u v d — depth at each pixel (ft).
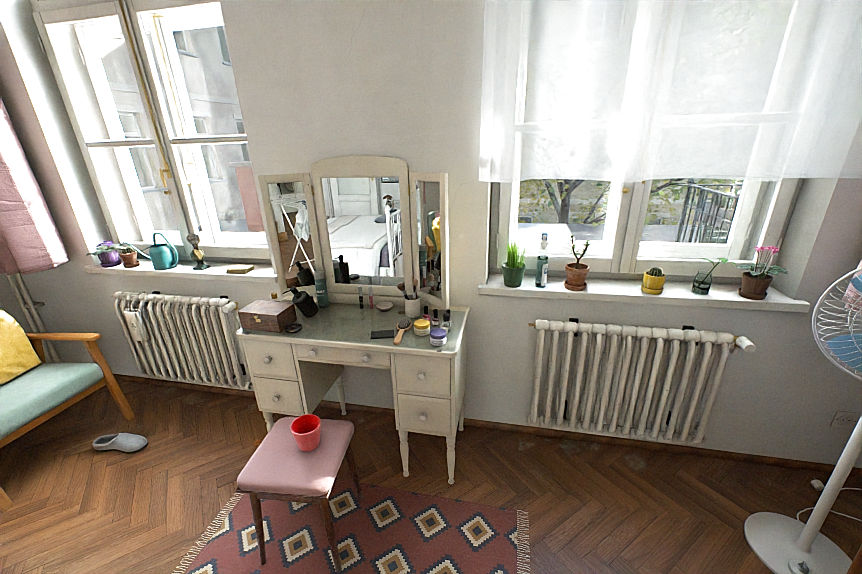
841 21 3.756
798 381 5.344
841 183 4.390
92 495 5.737
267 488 4.101
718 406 5.745
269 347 5.383
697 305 5.116
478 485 5.684
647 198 5.245
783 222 4.996
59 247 7.117
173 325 6.964
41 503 5.632
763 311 5.098
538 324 5.443
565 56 4.468
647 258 5.578
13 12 6.098
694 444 5.599
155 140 6.594
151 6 5.747
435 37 4.737
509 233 5.855
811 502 5.253
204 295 7.168
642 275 5.773
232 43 5.308
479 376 6.491
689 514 5.149
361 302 5.915
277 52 5.220
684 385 5.193
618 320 5.585
